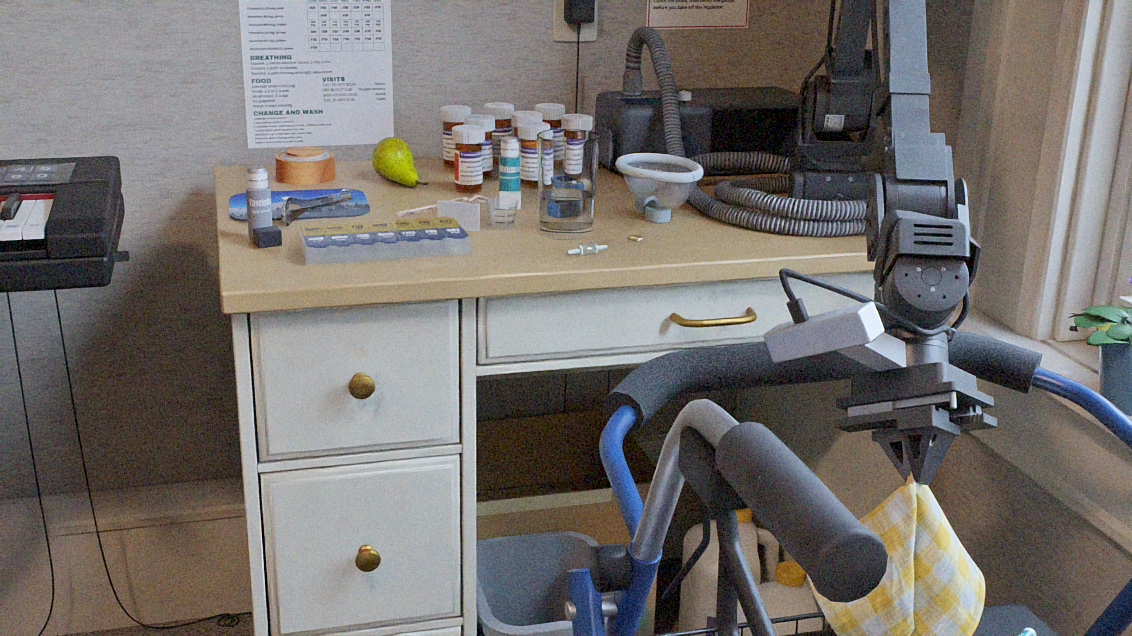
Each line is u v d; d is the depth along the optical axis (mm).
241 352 1371
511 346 1447
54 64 1776
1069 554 1429
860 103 1529
